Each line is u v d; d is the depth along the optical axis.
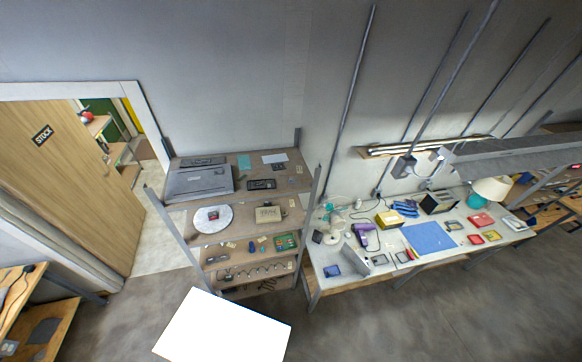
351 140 1.447
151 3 0.744
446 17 1.025
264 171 1.158
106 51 0.806
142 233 2.627
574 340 2.059
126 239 2.286
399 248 1.697
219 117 1.101
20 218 1.282
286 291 2.228
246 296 2.061
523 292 2.377
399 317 2.113
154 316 1.991
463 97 1.419
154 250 2.473
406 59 1.127
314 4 0.861
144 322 1.952
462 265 2.575
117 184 2.291
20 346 1.614
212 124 1.119
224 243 1.612
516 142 0.994
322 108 1.214
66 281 1.652
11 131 1.273
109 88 0.882
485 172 0.911
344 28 0.950
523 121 1.777
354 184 1.823
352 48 1.019
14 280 1.385
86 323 1.919
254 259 1.533
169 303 2.078
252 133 1.217
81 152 1.829
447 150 0.910
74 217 1.636
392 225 1.777
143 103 0.954
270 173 1.148
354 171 1.696
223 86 0.998
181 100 0.996
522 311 2.227
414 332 2.026
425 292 2.310
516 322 2.145
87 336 1.851
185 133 1.117
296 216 1.382
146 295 2.118
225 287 1.750
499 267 2.586
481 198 1.996
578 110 1.862
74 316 1.952
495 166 0.933
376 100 1.266
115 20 0.752
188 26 0.813
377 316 2.107
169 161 1.199
